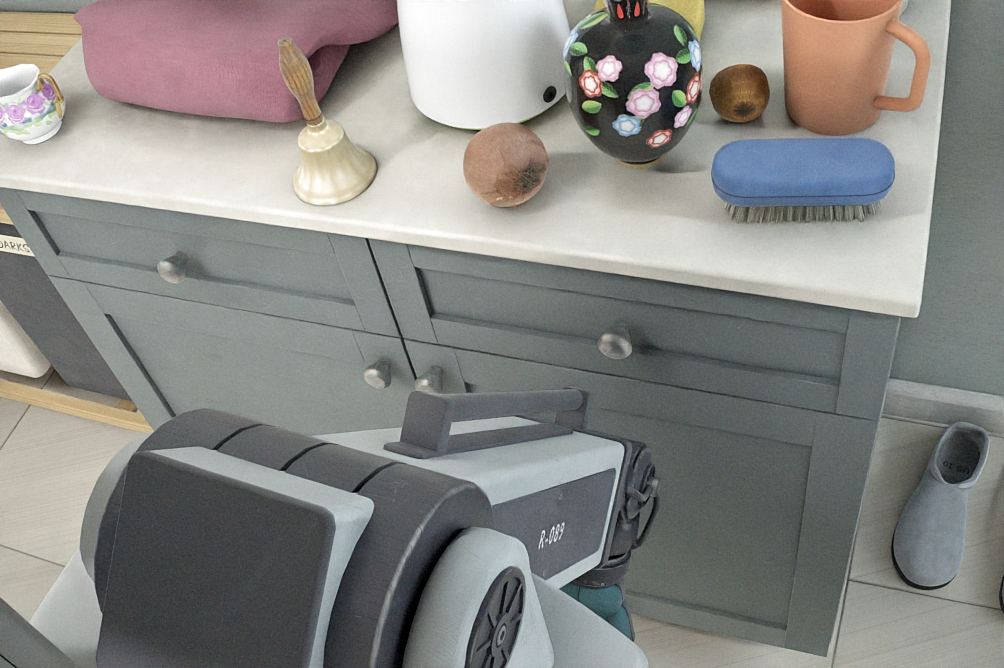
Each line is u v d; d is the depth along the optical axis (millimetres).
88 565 452
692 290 918
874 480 1661
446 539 418
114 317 1323
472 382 1146
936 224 1411
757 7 1104
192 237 1124
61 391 2053
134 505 400
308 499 385
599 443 729
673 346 998
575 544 681
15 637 478
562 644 550
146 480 399
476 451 582
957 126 1281
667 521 1256
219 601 385
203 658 387
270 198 1021
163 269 1119
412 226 965
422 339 1114
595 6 1088
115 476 451
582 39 881
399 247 1006
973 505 1603
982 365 1588
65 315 1682
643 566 1367
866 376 927
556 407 720
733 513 1194
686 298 928
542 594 571
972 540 1566
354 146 1011
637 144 905
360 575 386
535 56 978
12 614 475
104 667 403
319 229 1006
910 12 1063
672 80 861
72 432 1980
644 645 1547
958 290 1488
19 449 1972
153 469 398
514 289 1011
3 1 1682
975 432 1628
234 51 1033
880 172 843
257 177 1045
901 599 1526
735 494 1162
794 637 1370
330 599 382
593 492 695
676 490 1195
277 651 376
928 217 879
